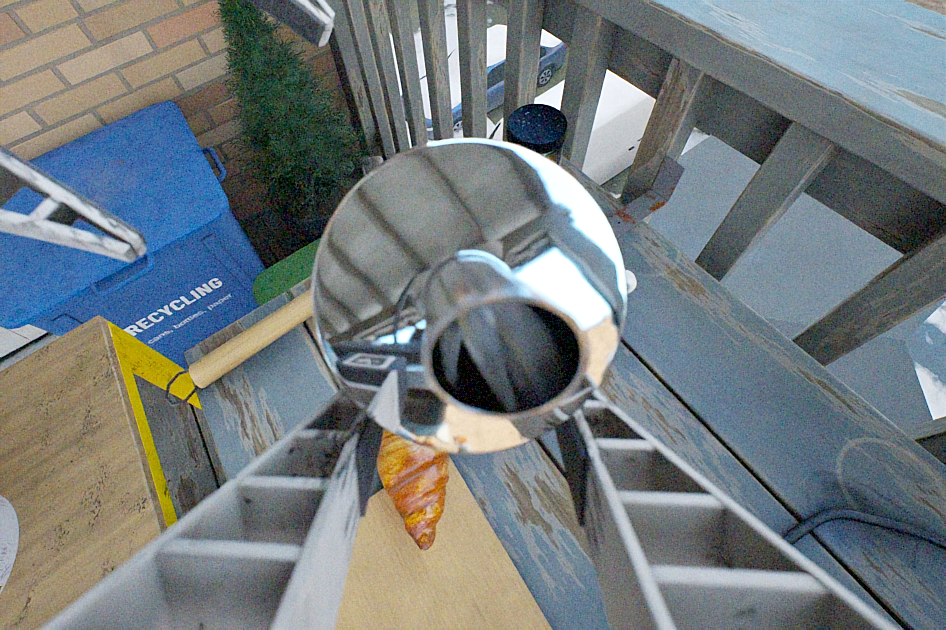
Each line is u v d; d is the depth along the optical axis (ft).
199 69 4.207
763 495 1.275
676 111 1.603
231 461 1.481
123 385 1.699
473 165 0.261
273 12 0.419
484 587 1.217
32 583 1.352
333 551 0.226
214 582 0.205
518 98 2.384
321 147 4.104
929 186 1.016
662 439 1.379
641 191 1.956
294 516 0.244
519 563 1.251
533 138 1.677
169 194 3.192
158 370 2.132
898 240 1.332
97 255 2.964
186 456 4.159
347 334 0.261
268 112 3.757
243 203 5.490
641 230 1.791
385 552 1.284
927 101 1.030
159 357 2.162
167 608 0.211
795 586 0.180
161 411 4.418
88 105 3.905
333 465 0.283
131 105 4.087
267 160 3.895
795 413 1.379
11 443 1.593
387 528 1.315
